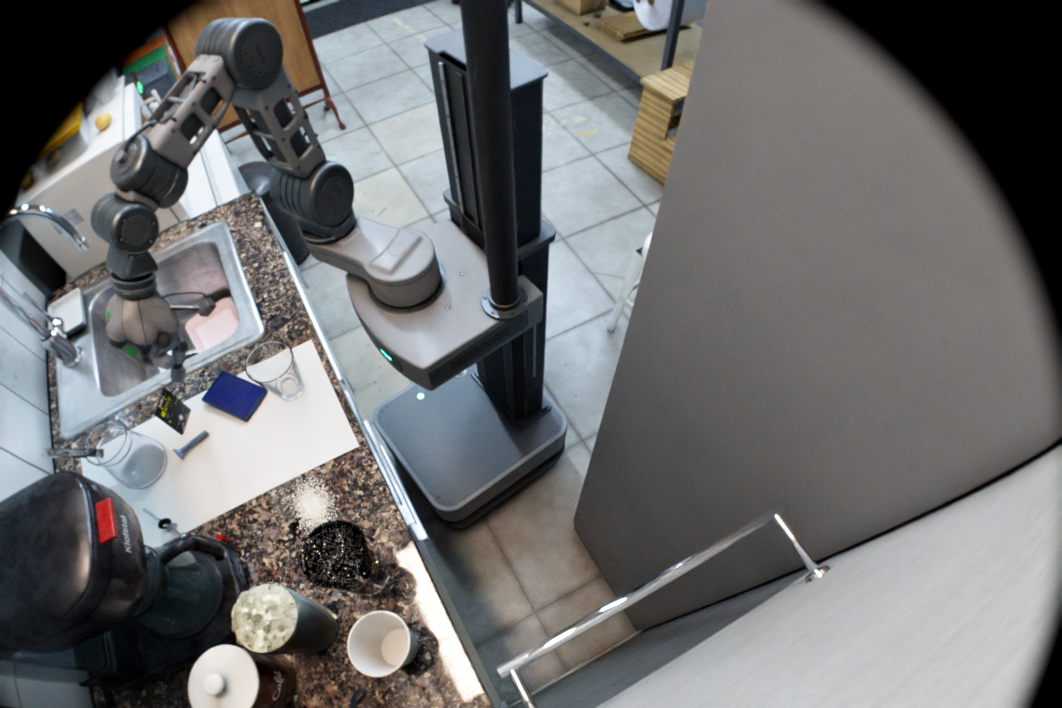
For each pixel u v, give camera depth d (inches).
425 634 28.05
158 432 33.81
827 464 18.45
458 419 61.25
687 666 16.51
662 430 29.86
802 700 7.13
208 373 35.58
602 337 76.99
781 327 17.44
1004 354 10.46
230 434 33.45
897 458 15.19
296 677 27.37
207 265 43.33
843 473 17.85
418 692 26.89
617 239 84.78
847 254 13.52
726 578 31.12
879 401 14.91
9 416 30.07
